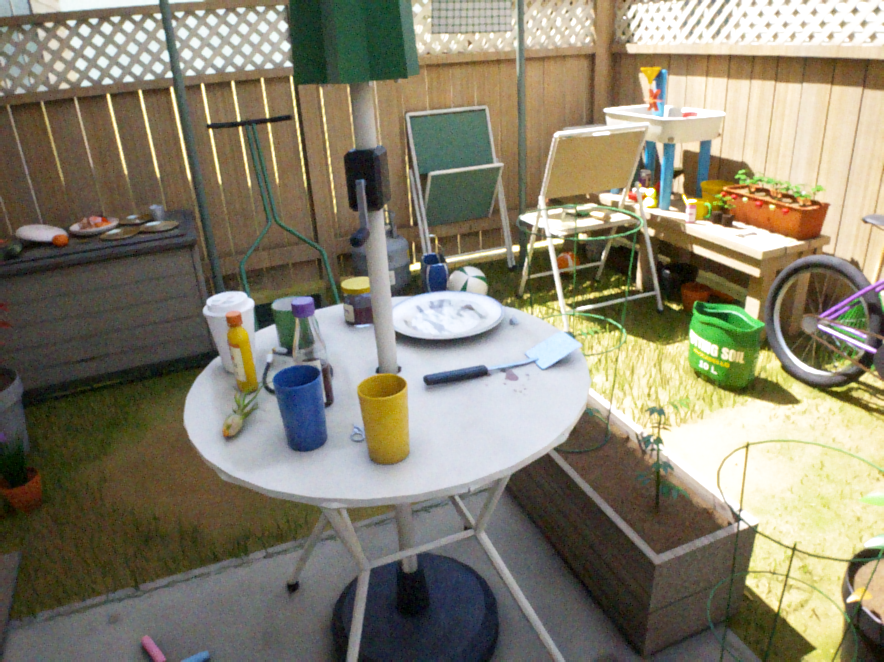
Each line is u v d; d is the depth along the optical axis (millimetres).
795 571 1607
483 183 3617
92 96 2916
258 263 3468
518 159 3570
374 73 957
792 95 2723
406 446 966
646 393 2456
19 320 2559
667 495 1428
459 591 1528
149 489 2078
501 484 1229
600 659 1419
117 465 2210
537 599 1589
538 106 3779
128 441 2347
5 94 2769
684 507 1481
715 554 1349
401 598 1454
